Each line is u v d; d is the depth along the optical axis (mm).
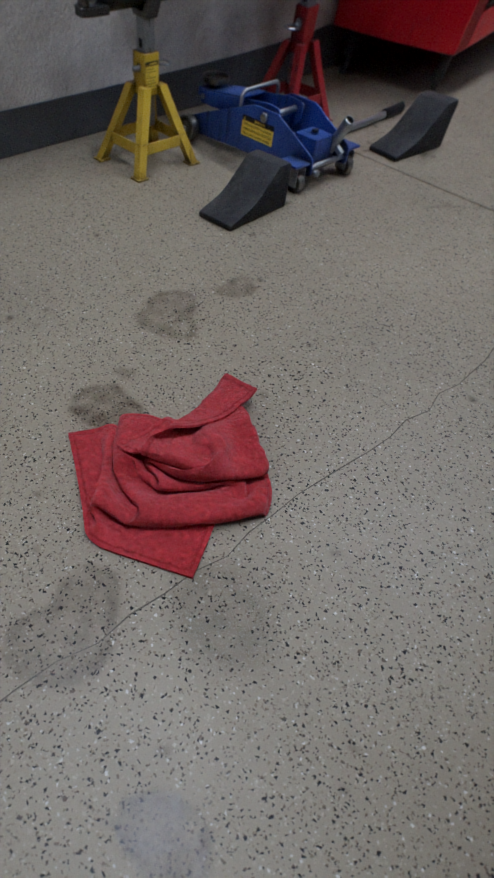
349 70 1881
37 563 681
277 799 533
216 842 509
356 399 884
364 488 773
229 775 544
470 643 638
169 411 853
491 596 676
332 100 1738
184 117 1455
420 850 509
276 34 1703
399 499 763
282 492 763
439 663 622
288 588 672
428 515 748
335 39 1871
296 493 763
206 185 1329
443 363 948
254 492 740
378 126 1618
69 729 565
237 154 1452
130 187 1308
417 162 1471
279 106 1378
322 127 1349
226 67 1646
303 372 919
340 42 1894
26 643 618
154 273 1083
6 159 1385
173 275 1081
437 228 1247
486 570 698
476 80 1825
